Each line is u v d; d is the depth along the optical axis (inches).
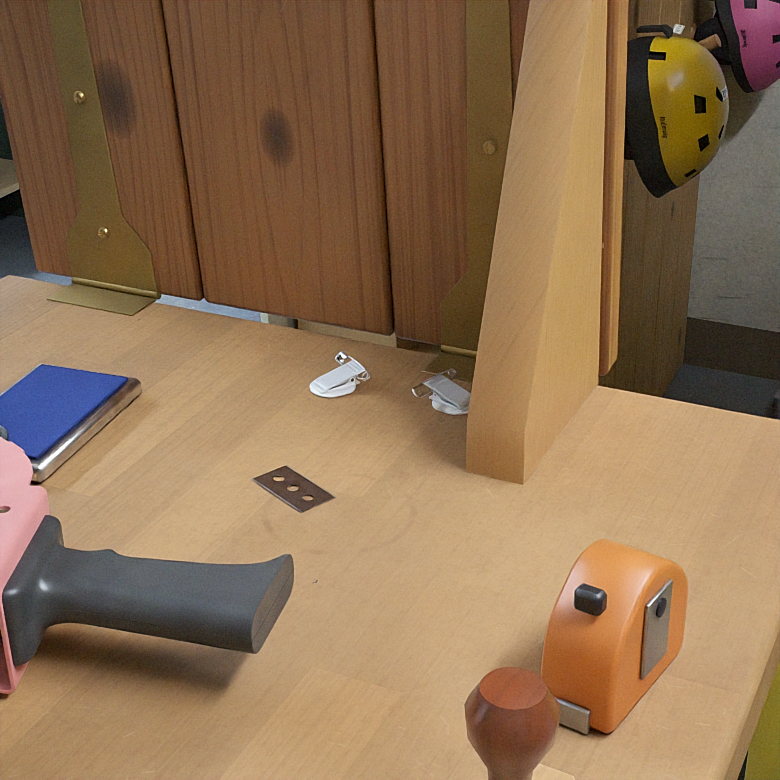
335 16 30.38
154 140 34.33
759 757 58.91
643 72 75.52
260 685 22.67
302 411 31.19
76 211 36.68
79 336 34.94
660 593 21.45
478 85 29.70
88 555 23.03
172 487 28.31
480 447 28.29
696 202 111.32
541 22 26.95
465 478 28.48
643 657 21.58
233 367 33.24
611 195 29.85
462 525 26.90
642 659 21.61
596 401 31.43
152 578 22.39
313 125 32.10
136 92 33.80
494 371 27.85
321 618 24.28
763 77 96.65
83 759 21.13
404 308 33.69
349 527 26.88
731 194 110.43
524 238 27.40
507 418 27.81
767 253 111.19
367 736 21.53
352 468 28.90
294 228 33.87
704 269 114.07
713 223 112.09
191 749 21.31
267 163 33.21
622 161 30.04
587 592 20.84
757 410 110.70
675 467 28.76
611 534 26.54
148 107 33.88
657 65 75.38
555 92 26.94
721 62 96.48
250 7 31.19
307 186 33.06
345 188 32.62
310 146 32.43
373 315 34.20
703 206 111.85
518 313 27.56
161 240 35.92
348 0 30.05
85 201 36.28
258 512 27.41
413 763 20.97
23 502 23.15
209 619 21.65
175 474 28.77
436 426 30.48
